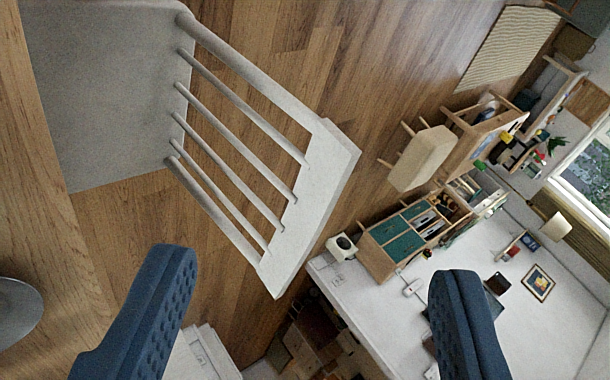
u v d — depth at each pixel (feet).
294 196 1.880
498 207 15.576
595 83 12.475
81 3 1.610
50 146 1.009
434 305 0.327
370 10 5.168
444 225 13.512
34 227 1.172
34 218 1.146
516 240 14.772
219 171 5.714
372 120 7.707
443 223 13.308
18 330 1.396
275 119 5.643
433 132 8.377
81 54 1.779
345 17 4.965
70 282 1.497
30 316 1.386
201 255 7.325
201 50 3.954
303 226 1.913
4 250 1.149
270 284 2.293
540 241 16.049
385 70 6.594
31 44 1.582
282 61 4.842
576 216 14.147
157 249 0.321
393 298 12.123
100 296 1.716
